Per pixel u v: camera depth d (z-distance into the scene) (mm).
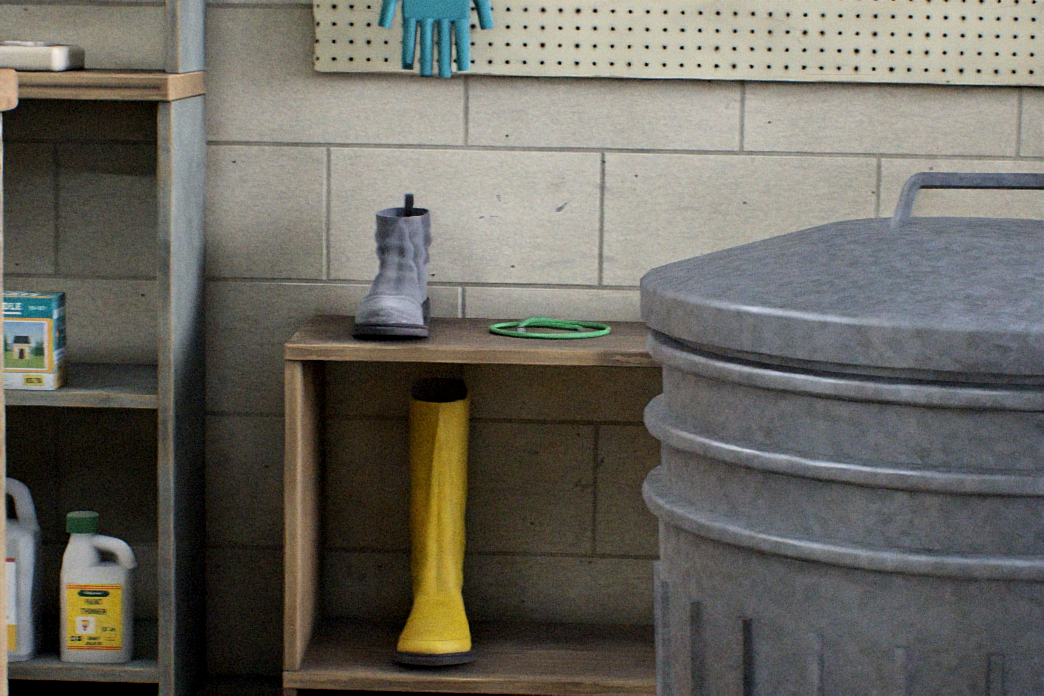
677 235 3768
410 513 3731
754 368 1686
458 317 3795
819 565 1677
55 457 3844
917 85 3727
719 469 1738
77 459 3843
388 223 3636
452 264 3785
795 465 1668
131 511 3851
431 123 3759
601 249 3775
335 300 3798
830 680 1686
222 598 3864
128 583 3595
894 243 1743
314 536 3707
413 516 3719
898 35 3695
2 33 3763
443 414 3663
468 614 3854
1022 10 3684
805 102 3736
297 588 3520
